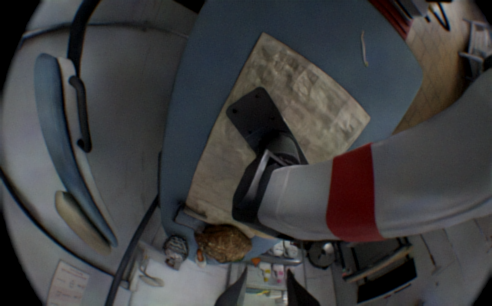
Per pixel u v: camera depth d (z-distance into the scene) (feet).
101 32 0.513
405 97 0.624
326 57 0.594
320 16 0.488
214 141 0.863
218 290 4.118
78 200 0.446
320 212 0.273
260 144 0.768
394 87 0.609
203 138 0.862
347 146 0.836
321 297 5.073
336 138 0.809
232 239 1.180
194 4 0.631
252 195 0.482
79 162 0.394
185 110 0.772
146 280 2.133
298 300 0.336
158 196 1.840
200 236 1.264
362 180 0.229
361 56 0.561
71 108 0.271
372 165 0.225
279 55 0.605
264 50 0.598
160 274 3.557
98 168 1.168
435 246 2.227
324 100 0.702
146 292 2.717
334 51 0.573
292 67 0.631
